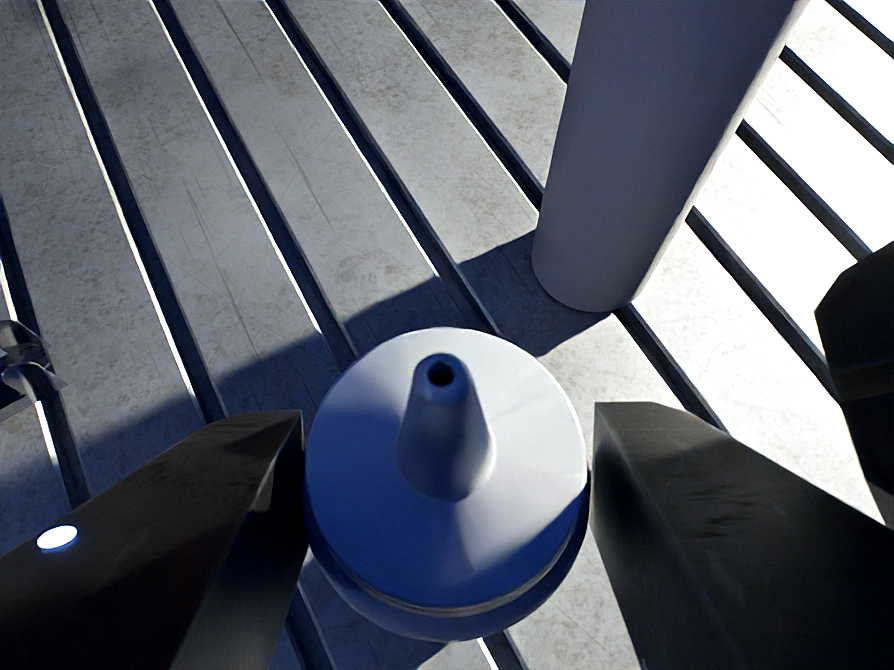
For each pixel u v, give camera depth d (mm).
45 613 64
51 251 294
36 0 369
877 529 74
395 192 324
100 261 291
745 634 59
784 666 55
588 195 213
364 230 299
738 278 299
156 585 68
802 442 256
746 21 143
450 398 61
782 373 269
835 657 56
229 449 97
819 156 320
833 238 299
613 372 269
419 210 305
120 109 332
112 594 67
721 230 301
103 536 77
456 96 352
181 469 92
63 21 378
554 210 238
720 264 306
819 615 61
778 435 258
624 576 93
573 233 235
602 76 173
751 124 329
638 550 86
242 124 327
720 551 71
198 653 64
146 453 253
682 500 81
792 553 70
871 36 366
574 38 356
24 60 347
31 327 290
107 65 345
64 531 77
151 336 275
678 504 80
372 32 357
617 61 165
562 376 268
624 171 195
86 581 69
